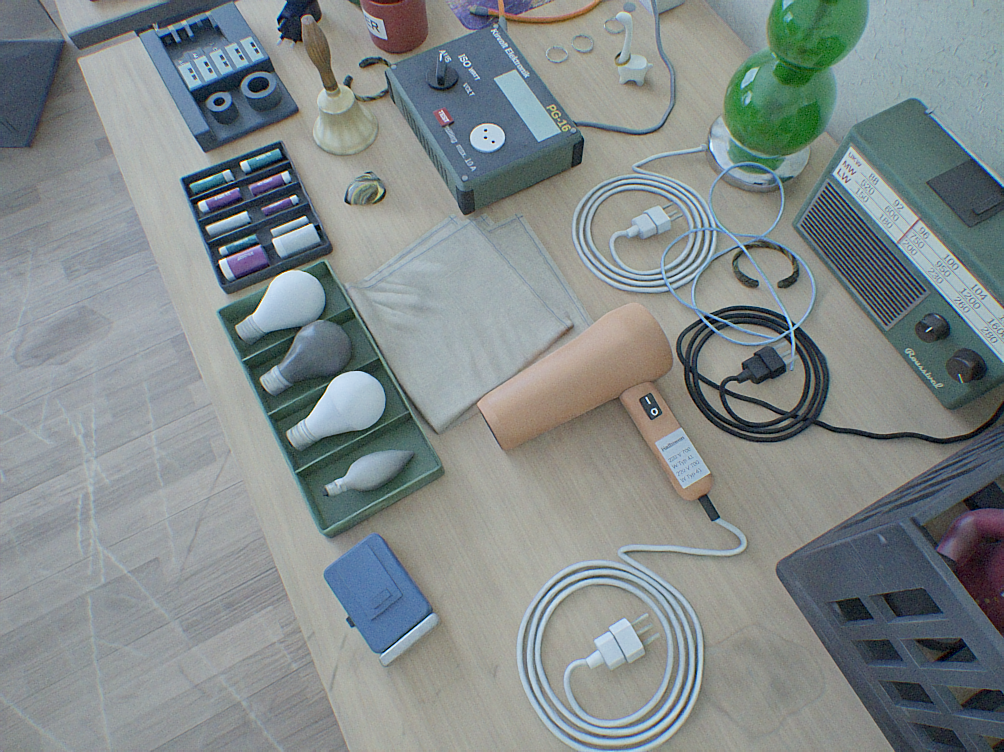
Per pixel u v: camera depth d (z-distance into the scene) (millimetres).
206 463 1445
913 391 699
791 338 717
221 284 732
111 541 1382
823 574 539
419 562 635
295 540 643
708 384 699
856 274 709
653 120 841
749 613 615
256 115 832
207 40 882
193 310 740
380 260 764
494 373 703
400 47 875
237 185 794
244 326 699
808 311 731
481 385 696
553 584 626
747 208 789
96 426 1479
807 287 747
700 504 654
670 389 701
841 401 695
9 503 1414
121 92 864
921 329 644
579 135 762
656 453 640
